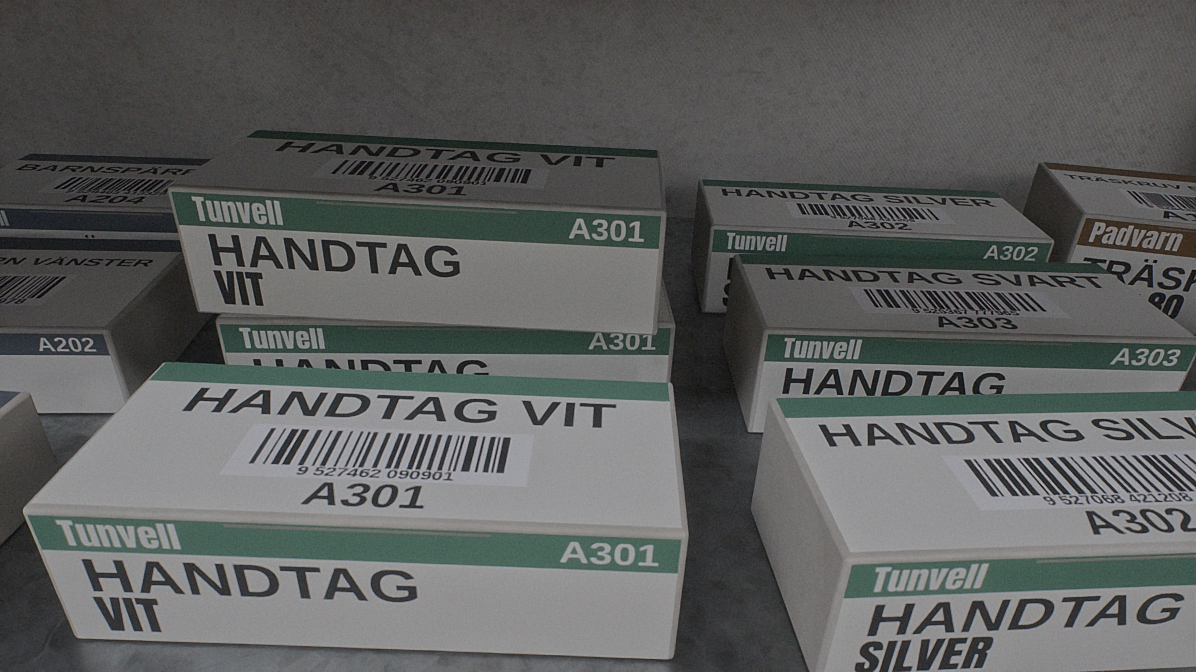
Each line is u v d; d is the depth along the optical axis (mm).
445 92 515
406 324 304
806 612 234
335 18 492
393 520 210
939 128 533
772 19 497
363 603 224
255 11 489
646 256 285
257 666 228
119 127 522
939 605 216
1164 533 217
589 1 490
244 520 210
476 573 217
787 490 250
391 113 521
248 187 279
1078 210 417
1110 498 229
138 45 498
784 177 548
